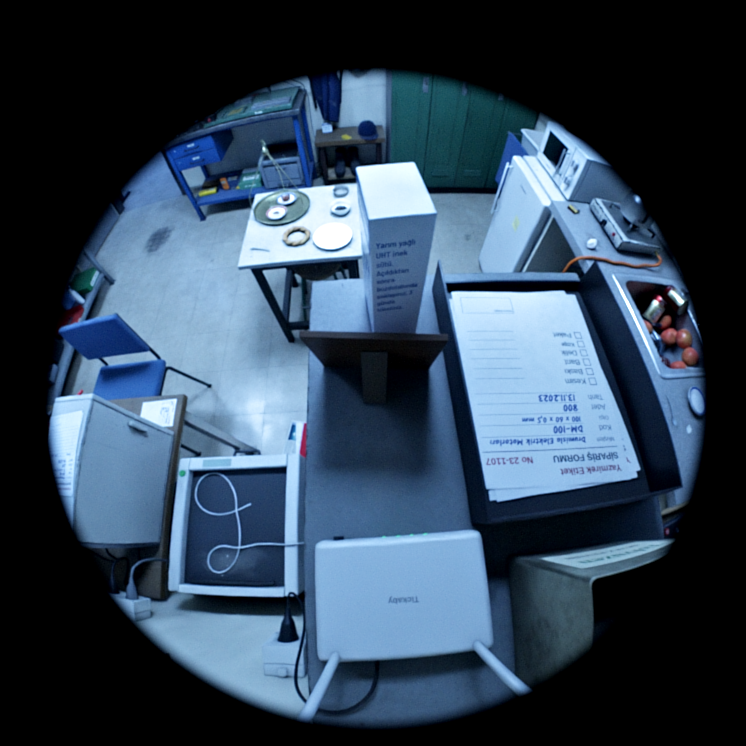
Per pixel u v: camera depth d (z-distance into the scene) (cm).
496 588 29.8
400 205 24.3
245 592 67.8
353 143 225.8
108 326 112.2
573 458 34.3
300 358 192.8
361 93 206.5
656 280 101.3
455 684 26.1
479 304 43.4
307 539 32.2
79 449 57.7
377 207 24.3
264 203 147.3
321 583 27.9
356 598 27.3
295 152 224.9
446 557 28.6
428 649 25.3
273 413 178.4
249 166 259.3
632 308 95.0
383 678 26.6
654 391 31.8
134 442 76.8
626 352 36.1
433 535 29.8
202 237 243.9
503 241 173.7
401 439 36.4
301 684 38.2
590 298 42.1
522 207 145.8
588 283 42.1
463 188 253.8
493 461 34.5
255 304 211.1
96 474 62.0
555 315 42.5
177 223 255.0
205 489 80.1
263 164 217.5
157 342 201.1
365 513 33.2
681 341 97.2
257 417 177.6
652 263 105.5
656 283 101.0
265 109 170.3
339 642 25.7
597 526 31.7
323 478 34.7
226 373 189.7
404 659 27.3
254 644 53.1
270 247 133.7
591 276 41.2
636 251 105.0
